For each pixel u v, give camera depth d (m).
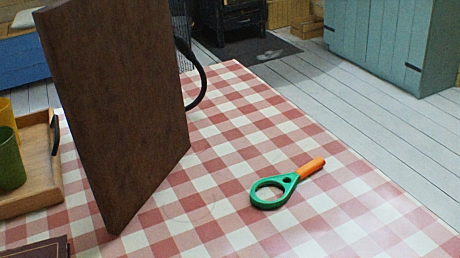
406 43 2.198
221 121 0.827
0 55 2.588
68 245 0.565
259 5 3.099
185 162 0.720
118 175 0.559
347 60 2.799
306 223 0.574
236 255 0.535
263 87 0.939
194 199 0.636
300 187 0.640
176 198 0.641
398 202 0.590
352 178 0.647
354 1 2.486
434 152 1.852
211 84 0.973
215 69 1.045
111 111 0.524
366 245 0.529
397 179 1.719
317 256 0.522
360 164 0.675
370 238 0.538
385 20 2.292
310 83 2.544
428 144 1.909
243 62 2.888
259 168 0.689
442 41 2.118
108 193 0.543
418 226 0.546
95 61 0.479
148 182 0.636
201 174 0.688
